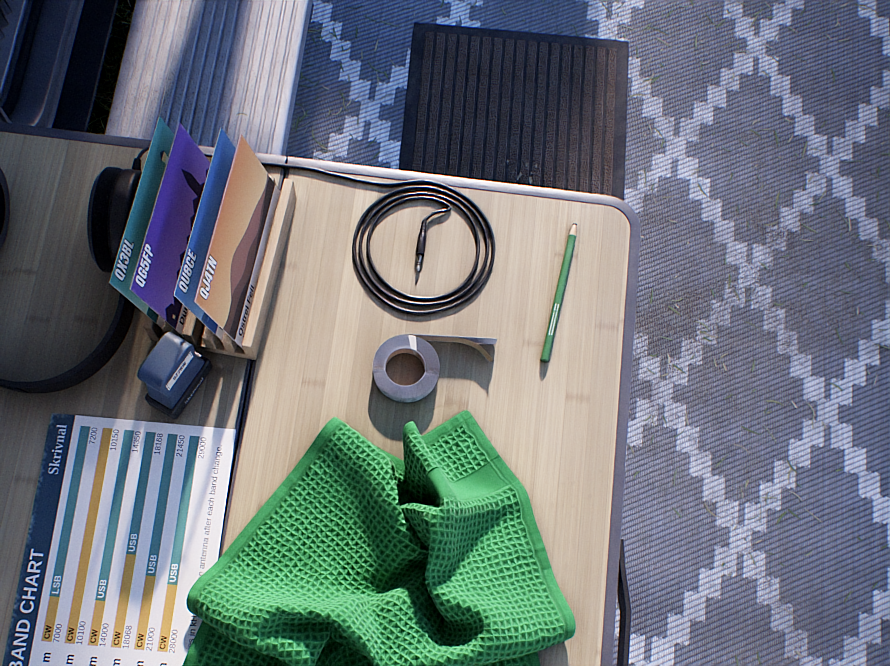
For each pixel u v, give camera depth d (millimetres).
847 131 1641
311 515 745
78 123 1328
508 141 1616
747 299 1556
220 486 751
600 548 746
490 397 777
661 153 1622
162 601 727
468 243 812
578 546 746
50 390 761
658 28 1687
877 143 1635
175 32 1396
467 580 715
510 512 748
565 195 825
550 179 1598
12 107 1130
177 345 712
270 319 790
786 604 1427
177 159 731
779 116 1645
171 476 753
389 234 812
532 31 1679
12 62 1143
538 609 715
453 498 703
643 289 1556
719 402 1507
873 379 1524
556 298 794
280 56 1387
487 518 738
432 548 693
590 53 1663
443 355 785
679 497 1465
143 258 702
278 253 787
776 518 1461
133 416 765
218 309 724
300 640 688
